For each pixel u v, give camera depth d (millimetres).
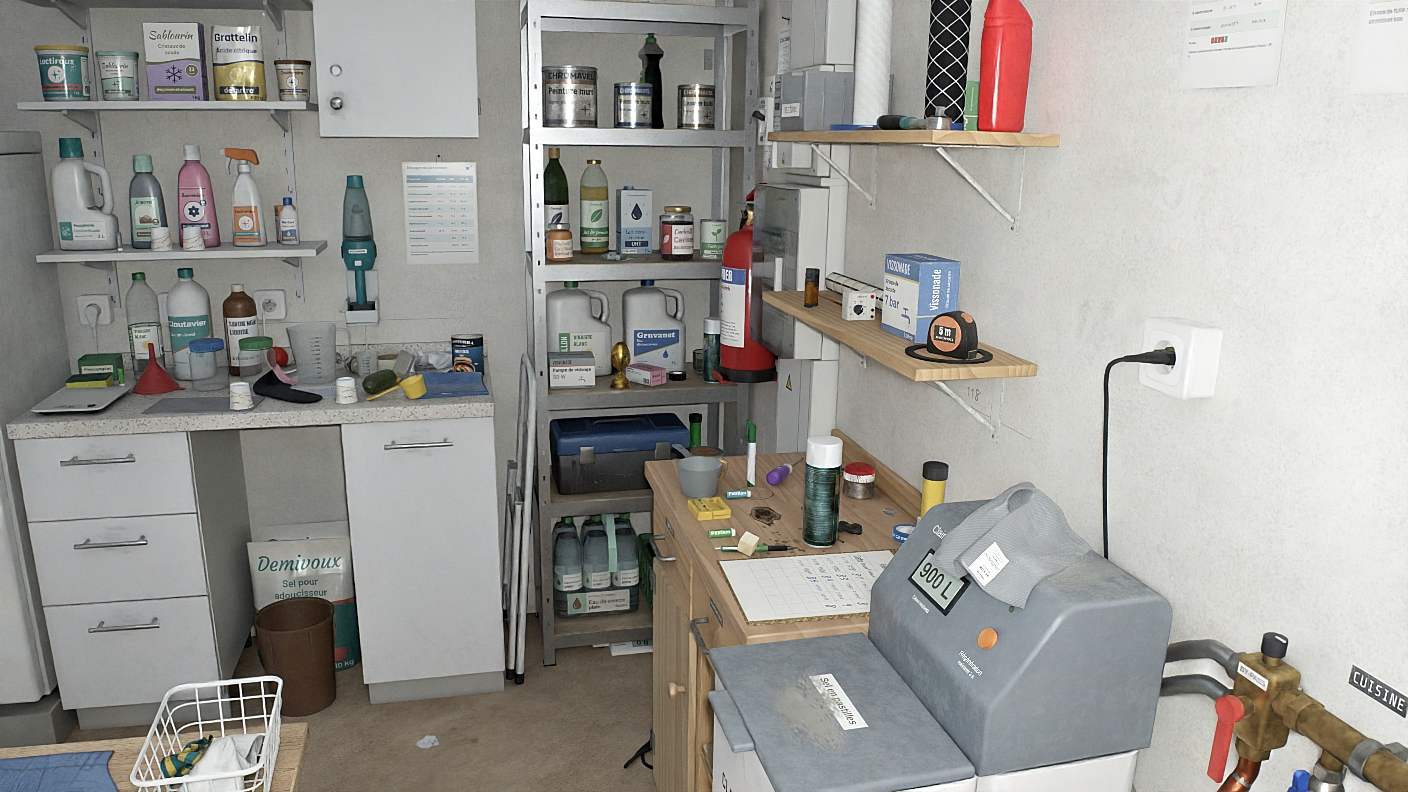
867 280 2026
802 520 1807
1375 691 885
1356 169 886
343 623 2817
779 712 1143
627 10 2494
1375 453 881
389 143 2765
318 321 2841
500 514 3124
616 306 3044
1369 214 875
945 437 1722
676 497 1912
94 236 2482
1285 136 966
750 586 1524
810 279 1863
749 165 2671
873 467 1928
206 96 2497
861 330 1659
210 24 2576
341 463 2961
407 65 2514
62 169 2431
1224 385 1068
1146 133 1172
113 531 2332
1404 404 849
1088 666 1044
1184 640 1145
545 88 2605
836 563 1612
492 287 2938
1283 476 991
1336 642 930
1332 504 931
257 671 2826
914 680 1200
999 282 1523
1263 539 1020
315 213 2765
